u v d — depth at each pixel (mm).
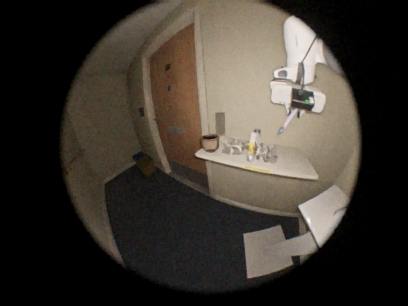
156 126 1179
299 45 58
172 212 823
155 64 735
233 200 876
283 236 379
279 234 416
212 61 419
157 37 432
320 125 249
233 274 201
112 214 523
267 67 300
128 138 1567
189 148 1000
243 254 357
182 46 505
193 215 808
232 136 584
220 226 672
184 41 471
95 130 810
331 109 174
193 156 1023
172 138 1096
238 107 486
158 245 415
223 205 919
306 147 341
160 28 372
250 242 447
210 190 969
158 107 1007
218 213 824
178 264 281
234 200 868
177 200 997
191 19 293
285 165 279
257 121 464
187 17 264
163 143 1282
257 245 399
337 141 188
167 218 737
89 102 576
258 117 451
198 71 477
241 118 506
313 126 280
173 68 660
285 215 571
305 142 337
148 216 704
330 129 209
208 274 218
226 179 780
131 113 1504
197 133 850
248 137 531
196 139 889
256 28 192
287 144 411
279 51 217
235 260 318
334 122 180
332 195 108
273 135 443
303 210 141
